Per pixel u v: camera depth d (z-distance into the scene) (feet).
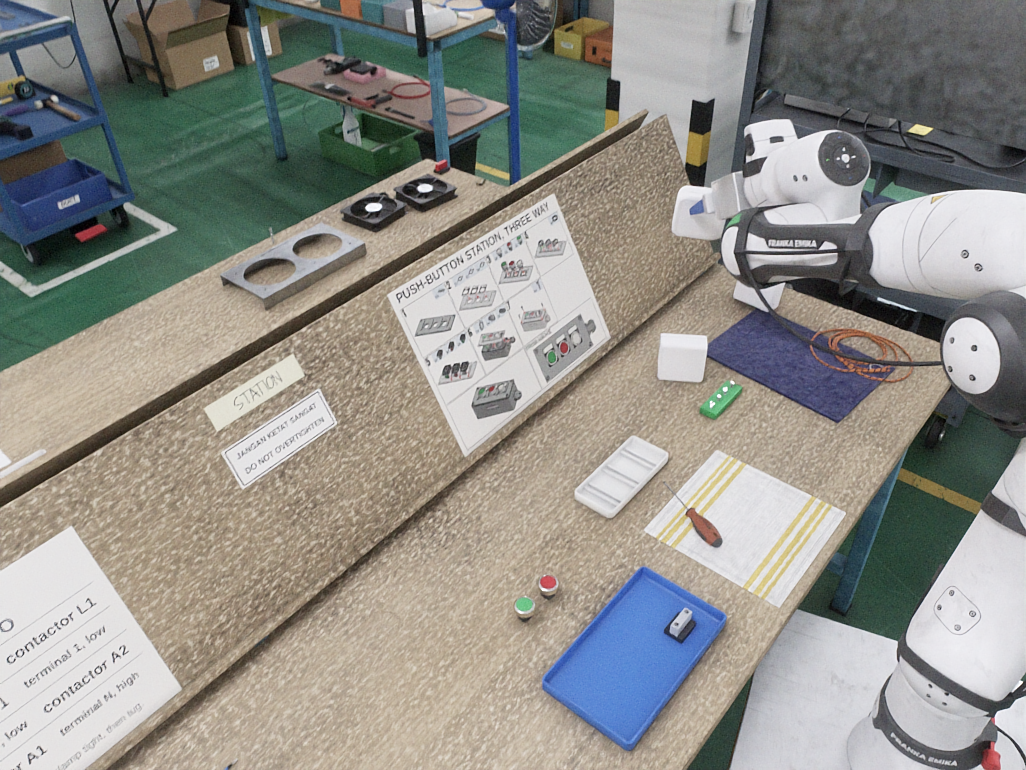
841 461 4.656
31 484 3.460
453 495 4.554
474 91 16.073
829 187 3.425
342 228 6.829
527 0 9.724
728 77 8.479
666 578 4.093
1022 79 6.332
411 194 7.243
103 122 11.264
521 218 4.949
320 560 4.065
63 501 3.333
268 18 13.020
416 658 3.801
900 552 7.437
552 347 5.099
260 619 3.862
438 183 7.278
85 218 11.589
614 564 4.167
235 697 3.682
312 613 4.003
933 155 7.181
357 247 6.407
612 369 5.335
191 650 3.654
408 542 4.315
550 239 5.102
